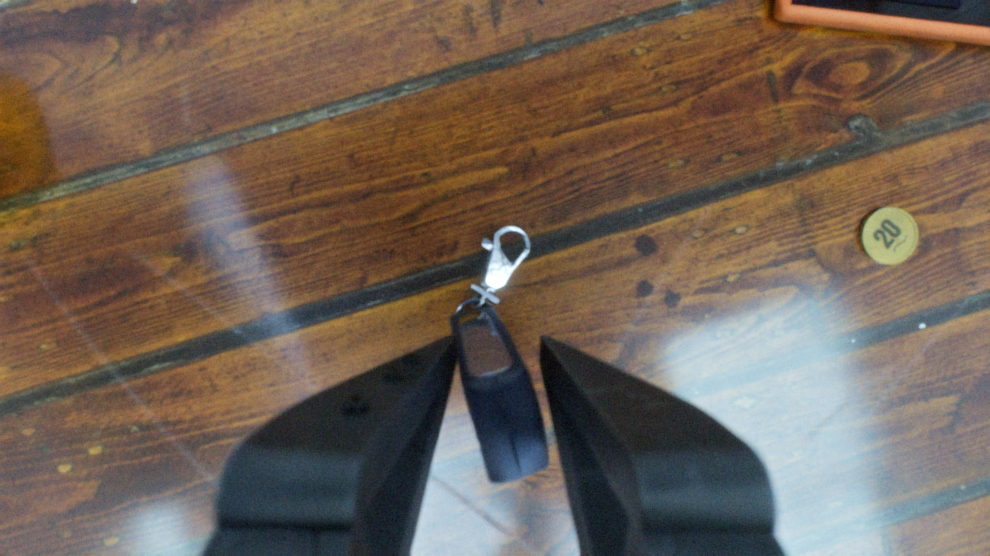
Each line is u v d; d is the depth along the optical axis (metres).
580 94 0.191
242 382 0.191
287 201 0.189
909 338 0.199
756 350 0.197
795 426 0.198
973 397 0.200
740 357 0.197
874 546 0.201
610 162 0.193
